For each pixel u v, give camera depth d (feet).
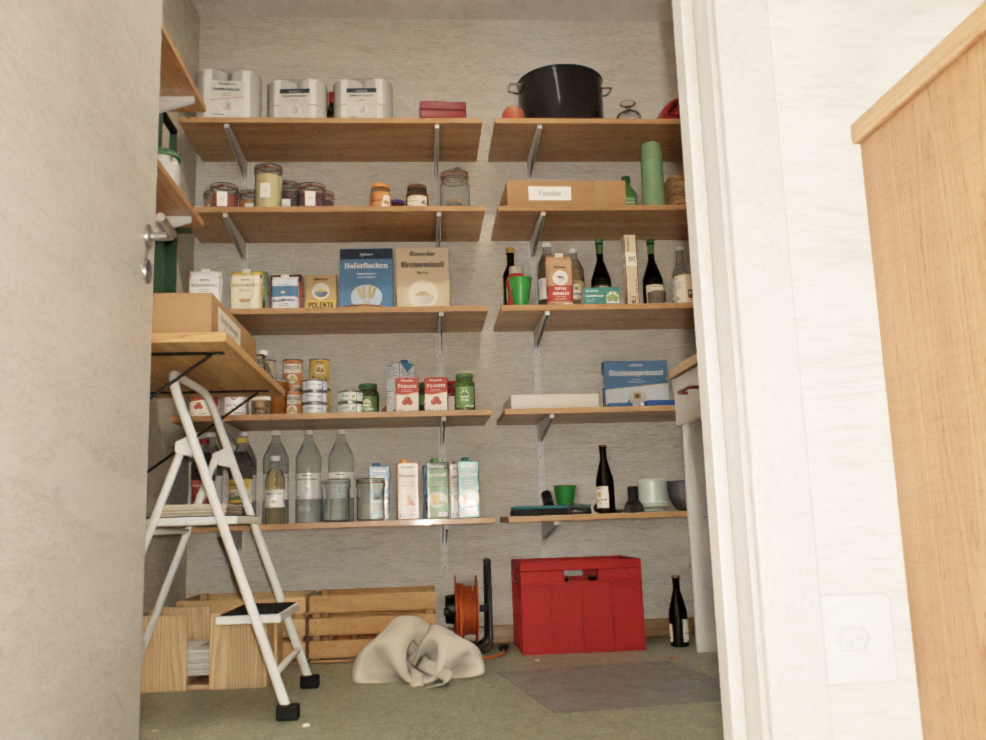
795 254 3.159
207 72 10.562
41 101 4.429
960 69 2.617
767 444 2.993
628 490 10.013
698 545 9.472
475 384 11.039
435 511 9.772
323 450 10.767
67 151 4.781
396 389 9.979
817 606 2.915
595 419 10.602
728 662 3.052
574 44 11.902
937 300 2.755
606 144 11.065
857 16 3.335
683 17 3.445
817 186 3.209
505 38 11.843
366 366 10.976
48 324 4.483
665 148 11.243
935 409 2.776
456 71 11.713
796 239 3.169
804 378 3.085
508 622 10.592
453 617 9.941
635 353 11.256
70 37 4.849
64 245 4.719
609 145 11.098
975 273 2.565
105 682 5.303
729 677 3.044
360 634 10.032
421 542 10.672
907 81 2.852
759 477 2.972
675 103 10.711
